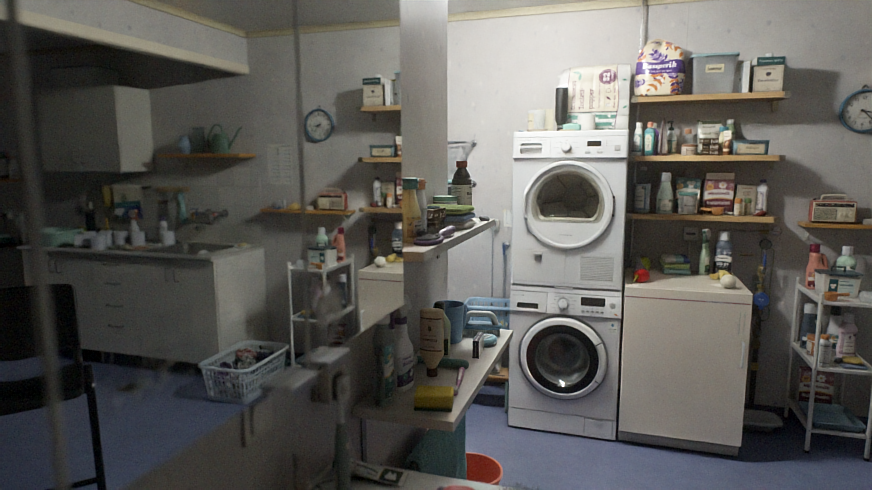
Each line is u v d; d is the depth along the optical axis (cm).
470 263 397.5
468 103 382.2
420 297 187.1
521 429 334.1
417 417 135.9
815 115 322.2
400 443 175.0
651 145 329.6
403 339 149.8
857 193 321.3
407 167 170.9
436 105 194.5
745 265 344.0
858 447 311.6
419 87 177.8
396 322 149.5
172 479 84.4
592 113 334.5
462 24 376.1
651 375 303.6
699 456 302.9
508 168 380.0
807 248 332.7
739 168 337.7
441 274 208.1
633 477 283.3
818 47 317.3
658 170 351.6
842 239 326.6
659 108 346.6
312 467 123.9
